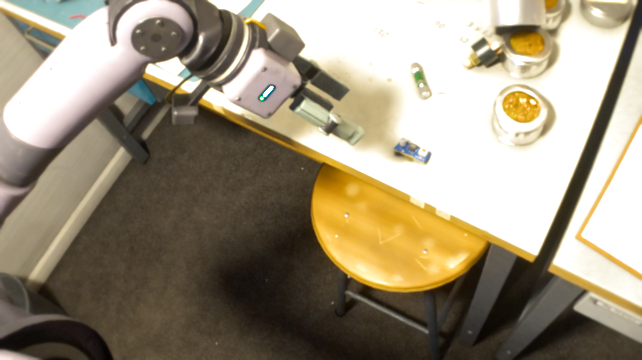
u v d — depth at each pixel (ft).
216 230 5.524
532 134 2.118
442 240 2.958
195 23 1.351
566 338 4.450
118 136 5.462
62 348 0.704
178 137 6.112
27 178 1.560
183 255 5.469
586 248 1.956
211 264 5.372
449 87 2.370
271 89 1.546
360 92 2.440
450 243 2.941
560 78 2.291
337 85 1.936
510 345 3.842
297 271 5.185
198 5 1.453
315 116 1.698
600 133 4.313
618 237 1.933
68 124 1.451
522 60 2.217
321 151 2.346
